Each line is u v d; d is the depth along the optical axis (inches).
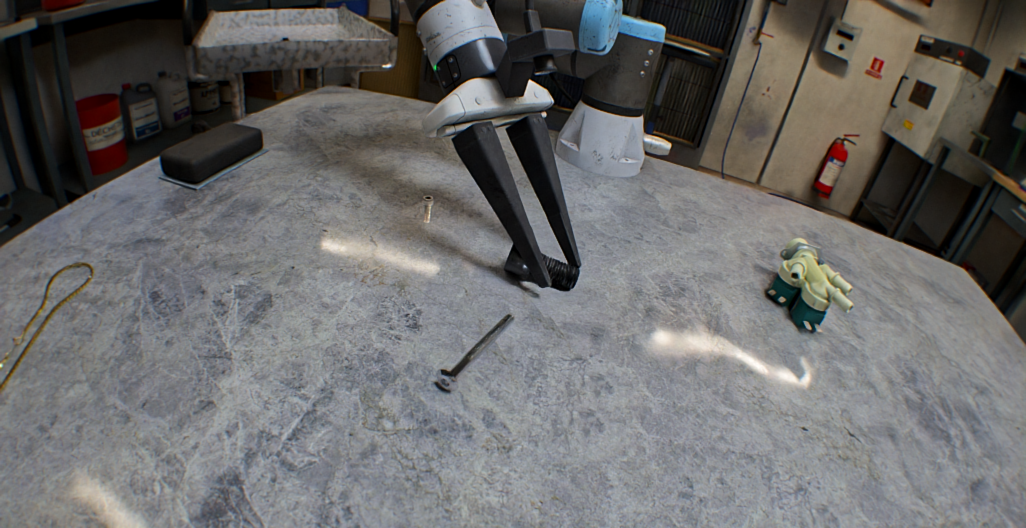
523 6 15.10
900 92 96.83
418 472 9.04
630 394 11.82
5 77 45.05
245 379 9.95
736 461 10.40
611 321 14.19
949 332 17.43
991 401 13.51
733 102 115.30
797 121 112.85
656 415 11.34
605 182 23.16
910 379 14.03
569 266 14.90
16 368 7.98
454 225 17.25
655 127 112.41
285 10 70.12
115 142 60.92
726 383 12.67
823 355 14.45
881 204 117.24
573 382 11.88
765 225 22.77
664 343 13.72
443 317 13.08
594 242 17.97
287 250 14.29
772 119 114.65
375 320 12.48
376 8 123.51
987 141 67.23
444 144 23.79
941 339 16.76
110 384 8.71
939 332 17.24
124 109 66.77
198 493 7.43
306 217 16.06
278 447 8.76
